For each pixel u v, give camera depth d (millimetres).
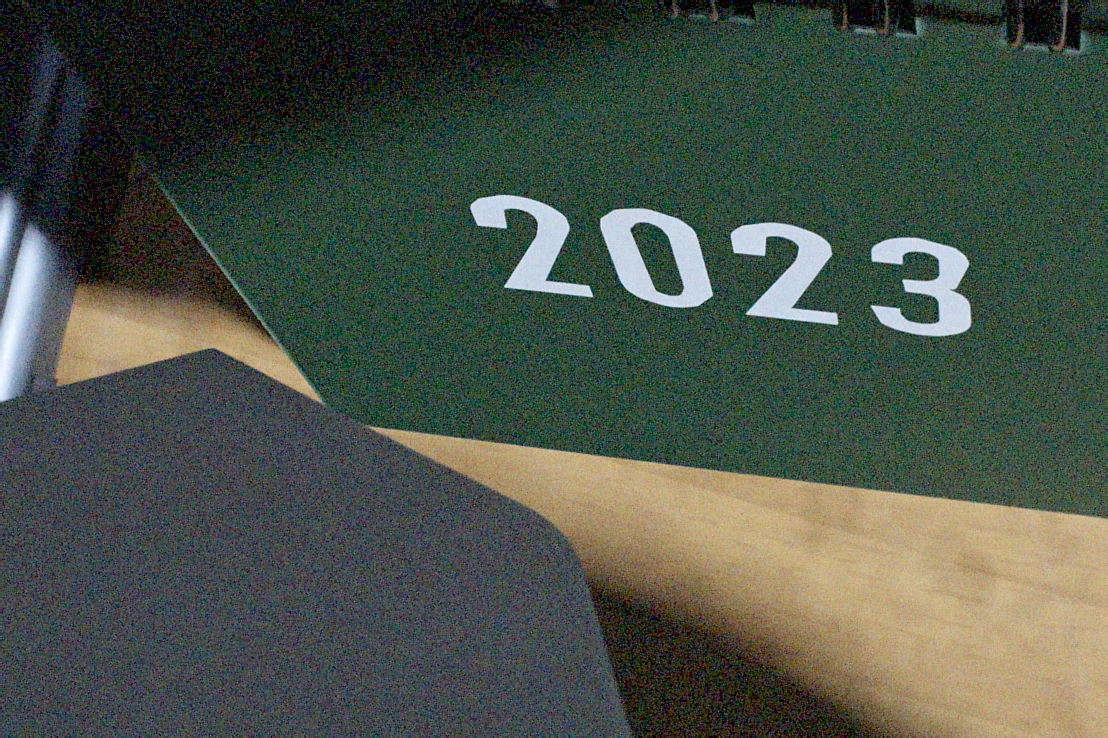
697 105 132
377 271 166
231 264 171
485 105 137
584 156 141
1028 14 116
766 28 122
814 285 153
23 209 206
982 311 152
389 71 135
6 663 51
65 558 57
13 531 60
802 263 150
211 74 140
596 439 193
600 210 149
